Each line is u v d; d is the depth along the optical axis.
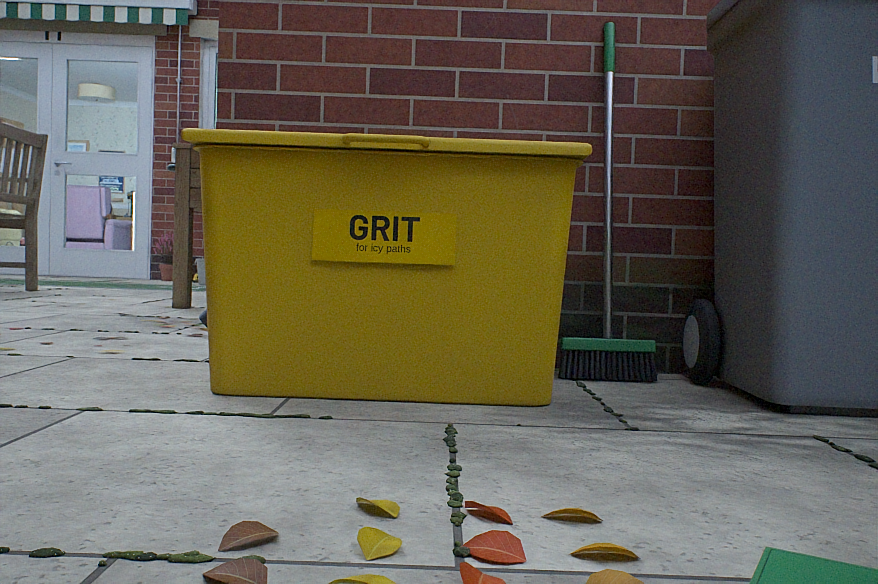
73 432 1.113
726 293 1.700
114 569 0.644
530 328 1.422
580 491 0.914
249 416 1.260
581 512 0.796
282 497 0.850
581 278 1.957
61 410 1.259
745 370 1.588
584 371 1.792
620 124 1.942
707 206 1.950
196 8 6.731
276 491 0.871
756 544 0.759
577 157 1.395
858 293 1.419
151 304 3.772
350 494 0.870
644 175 1.947
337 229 1.402
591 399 1.548
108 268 6.865
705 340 1.716
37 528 0.731
